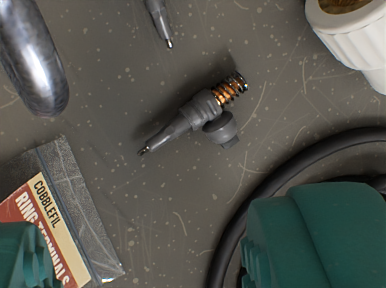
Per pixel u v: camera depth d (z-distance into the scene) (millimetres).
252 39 283
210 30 274
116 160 277
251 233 63
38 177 257
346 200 56
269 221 55
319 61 300
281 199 59
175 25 268
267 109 297
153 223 293
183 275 308
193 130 275
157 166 285
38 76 131
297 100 302
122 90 268
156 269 301
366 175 332
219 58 280
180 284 309
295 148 310
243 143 298
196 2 268
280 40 289
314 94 305
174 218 296
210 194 300
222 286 311
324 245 50
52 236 266
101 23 256
